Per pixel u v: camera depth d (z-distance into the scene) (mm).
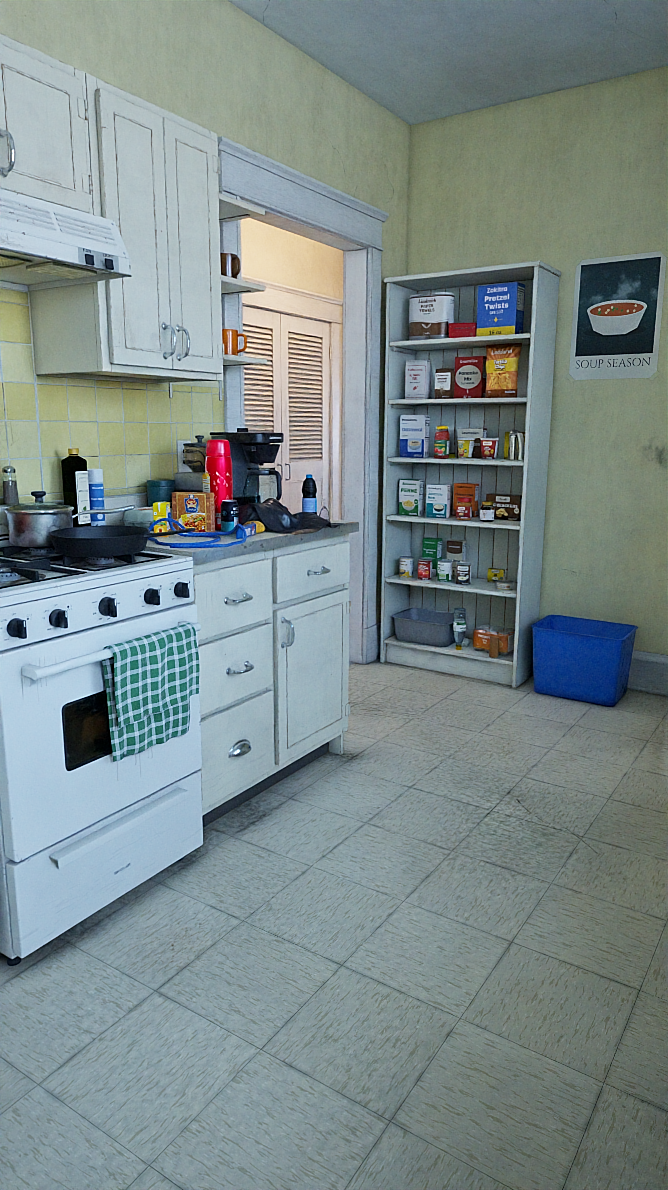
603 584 3814
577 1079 1523
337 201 3482
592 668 3561
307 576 2622
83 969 1822
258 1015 1683
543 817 2547
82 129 2012
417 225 4028
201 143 2361
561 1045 1606
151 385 2721
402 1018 1676
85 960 1853
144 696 1899
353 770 2887
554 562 3930
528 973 1817
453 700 3636
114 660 1802
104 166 2081
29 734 1712
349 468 4022
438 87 3519
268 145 3087
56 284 2206
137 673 1866
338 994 1746
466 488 3999
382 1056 1575
